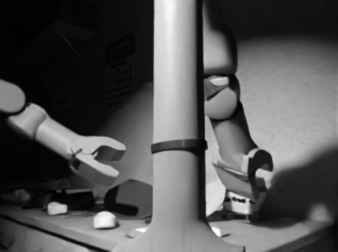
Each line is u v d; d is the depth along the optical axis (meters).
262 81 0.986
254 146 0.589
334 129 0.819
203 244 0.227
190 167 0.240
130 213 0.871
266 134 0.961
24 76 2.247
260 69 0.994
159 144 0.246
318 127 0.849
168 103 0.249
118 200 0.883
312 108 0.865
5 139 2.117
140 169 1.403
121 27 1.605
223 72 0.477
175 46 0.255
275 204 0.923
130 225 0.781
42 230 0.914
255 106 0.997
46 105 2.251
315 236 0.687
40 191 1.352
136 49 1.495
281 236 0.634
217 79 0.485
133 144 1.456
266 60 0.981
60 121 2.058
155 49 0.270
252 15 1.031
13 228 1.097
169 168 0.240
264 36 0.993
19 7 2.891
